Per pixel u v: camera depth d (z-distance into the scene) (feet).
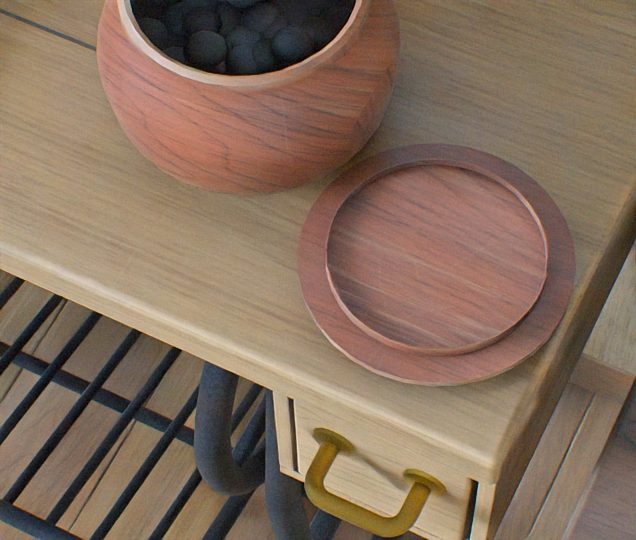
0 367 4.696
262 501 4.854
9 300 5.206
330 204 2.350
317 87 2.211
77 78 2.525
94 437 4.965
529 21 2.565
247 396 4.699
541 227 2.303
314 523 3.744
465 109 2.484
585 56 2.530
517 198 2.342
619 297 4.521
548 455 4.910
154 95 2.231
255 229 2.385
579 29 2.556
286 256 2.362
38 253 2.371
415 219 2.327
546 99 2.491
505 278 2.277
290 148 2.242
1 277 5.248
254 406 5.007
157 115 2.243
